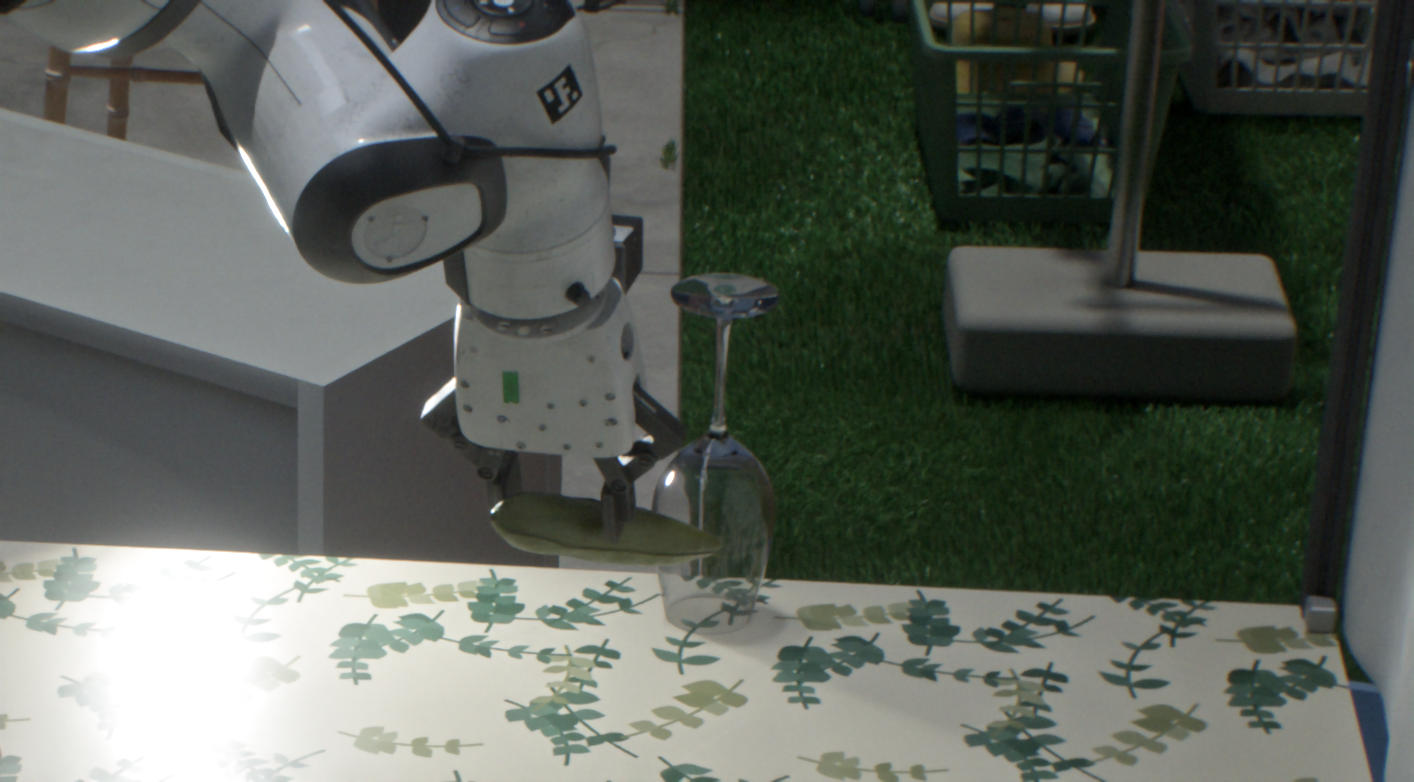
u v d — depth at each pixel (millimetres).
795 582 2690
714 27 6338
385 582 2694
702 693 2549
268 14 2076
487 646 2609
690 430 4923
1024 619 2639
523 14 2012
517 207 2066
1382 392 2531
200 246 3378
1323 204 5636
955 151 5494
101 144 3603
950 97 5450
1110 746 2483
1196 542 4659
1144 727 2505
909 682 2561
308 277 3314
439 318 3234
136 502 3314
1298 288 5321
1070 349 4966
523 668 2581
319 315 3241
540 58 2007
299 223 2032
